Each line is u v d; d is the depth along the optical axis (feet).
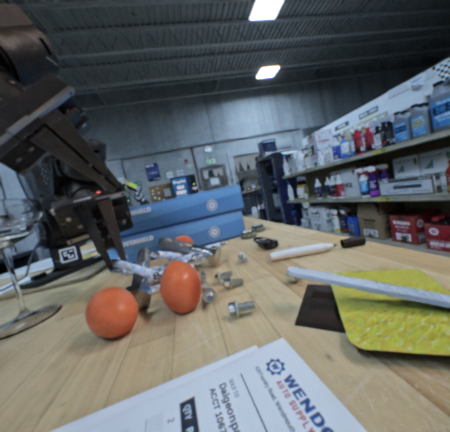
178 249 1.133
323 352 0.420
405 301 0.476
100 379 0.479
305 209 10.385
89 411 0.403
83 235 1.054
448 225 4.725
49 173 1.214
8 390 0.509
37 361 0.602
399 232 5.795
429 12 20.472
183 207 1.583
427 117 4.383
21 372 0.568
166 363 0.484
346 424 0.289
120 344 0.596
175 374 0.446
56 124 0.658
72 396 0.448
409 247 5.392
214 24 16.285
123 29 14.998
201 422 0.334
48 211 1.518
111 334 0.597
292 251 0.957
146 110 22.860
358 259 0.803
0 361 0.644
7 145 0.582
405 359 0.368
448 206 5.387
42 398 0.461
